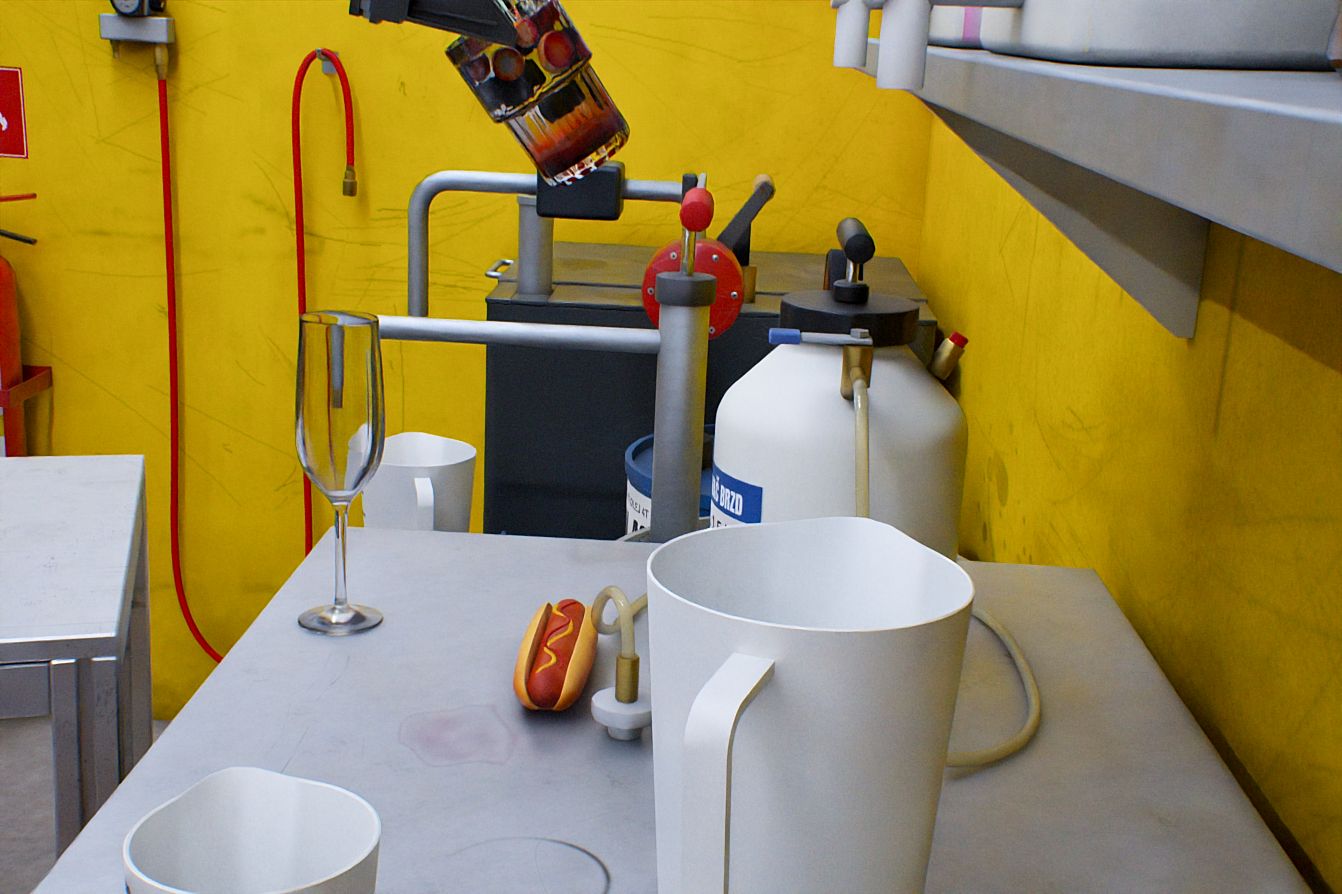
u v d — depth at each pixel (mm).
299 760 953
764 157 2828
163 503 3031
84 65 2842
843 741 690
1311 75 452
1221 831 923
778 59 2787
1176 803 953
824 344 1075
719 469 1109
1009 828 911
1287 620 977
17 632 1078
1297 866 948
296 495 3017
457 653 1118
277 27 2811
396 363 2947
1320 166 247
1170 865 882
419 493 1968
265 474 3009
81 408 2993
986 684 1107
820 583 828
